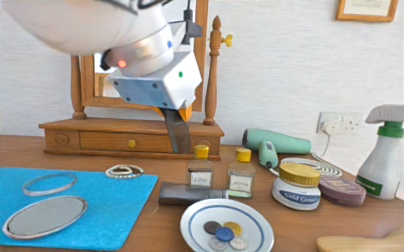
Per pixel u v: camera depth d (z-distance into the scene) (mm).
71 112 633
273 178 382
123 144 462
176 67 186
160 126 492
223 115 639
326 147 641
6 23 570
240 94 624
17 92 616
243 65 603
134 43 156
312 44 590
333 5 566
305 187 270
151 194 299
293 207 276
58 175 335
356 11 553
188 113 252
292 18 573
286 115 641
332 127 621
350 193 288
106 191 294
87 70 505
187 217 222
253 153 548
